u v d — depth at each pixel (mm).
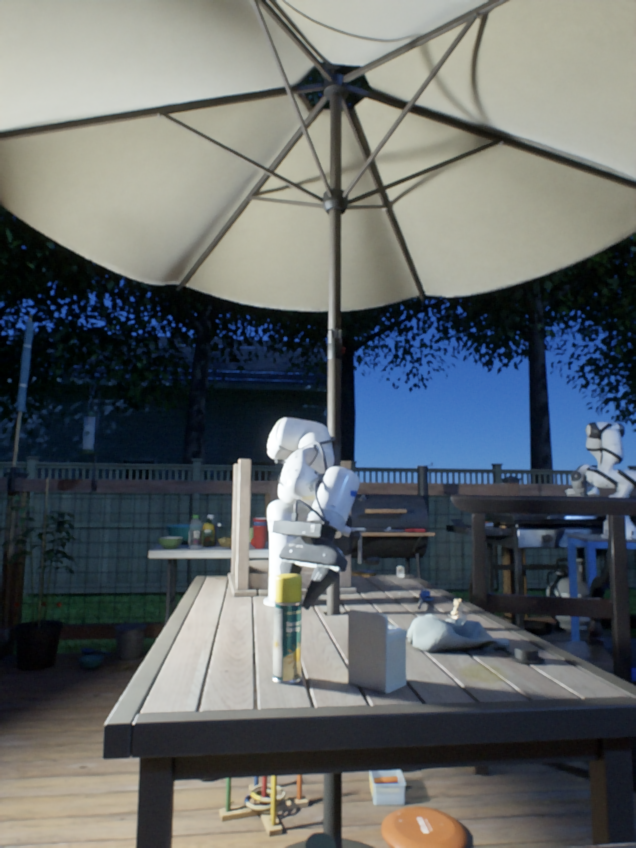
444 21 1450
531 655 1158
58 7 1120
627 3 1189
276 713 880
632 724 925
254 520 3441
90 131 1752
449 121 1847
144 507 8429
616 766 959
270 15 1410
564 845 1773
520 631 1422
